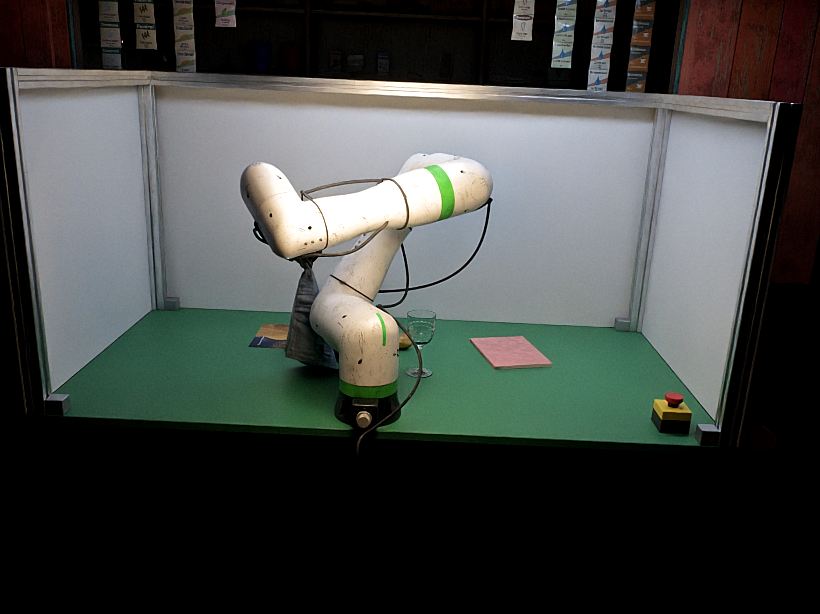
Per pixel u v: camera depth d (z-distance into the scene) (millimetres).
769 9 2198
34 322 1602
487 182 1673
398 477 2875
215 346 2120
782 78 2255
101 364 1958
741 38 2222
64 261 1806
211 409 1730
